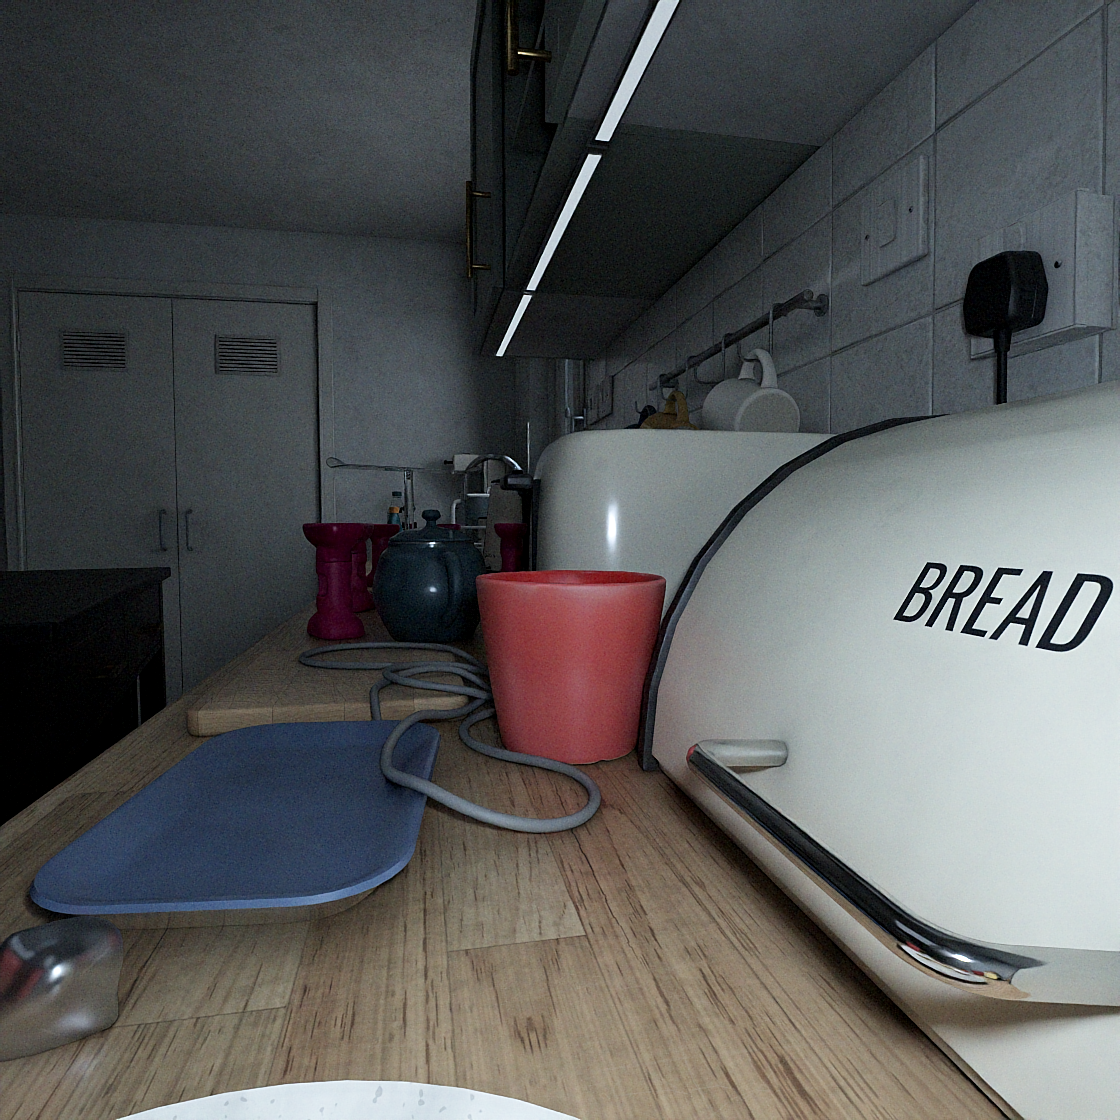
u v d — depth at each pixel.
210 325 2.913
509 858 0.260
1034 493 0.189
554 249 1.014
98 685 1.208
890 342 0.647
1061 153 0.469
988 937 0.144
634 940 0.208
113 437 2.861
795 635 0.247
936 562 0.203
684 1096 0.150
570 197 0.852
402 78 1.943
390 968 0.195
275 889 0.225
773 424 0.741
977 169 0.541
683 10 0.553
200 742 0.400
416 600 0.710
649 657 0.371
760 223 0.888
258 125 2.165
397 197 2.660
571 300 1.281
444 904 0.228
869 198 0.657
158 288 2.853
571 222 0.948
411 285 3.065
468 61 1.873
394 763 0.346
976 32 0.538
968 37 0.546
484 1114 0.125
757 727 0.250
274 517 2.999
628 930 0.213
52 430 2.815
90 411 2.839
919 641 0.191
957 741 0.164
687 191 0.860
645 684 0.353
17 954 0.162
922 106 0.599
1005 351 0.462
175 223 2.865
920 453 0.265
